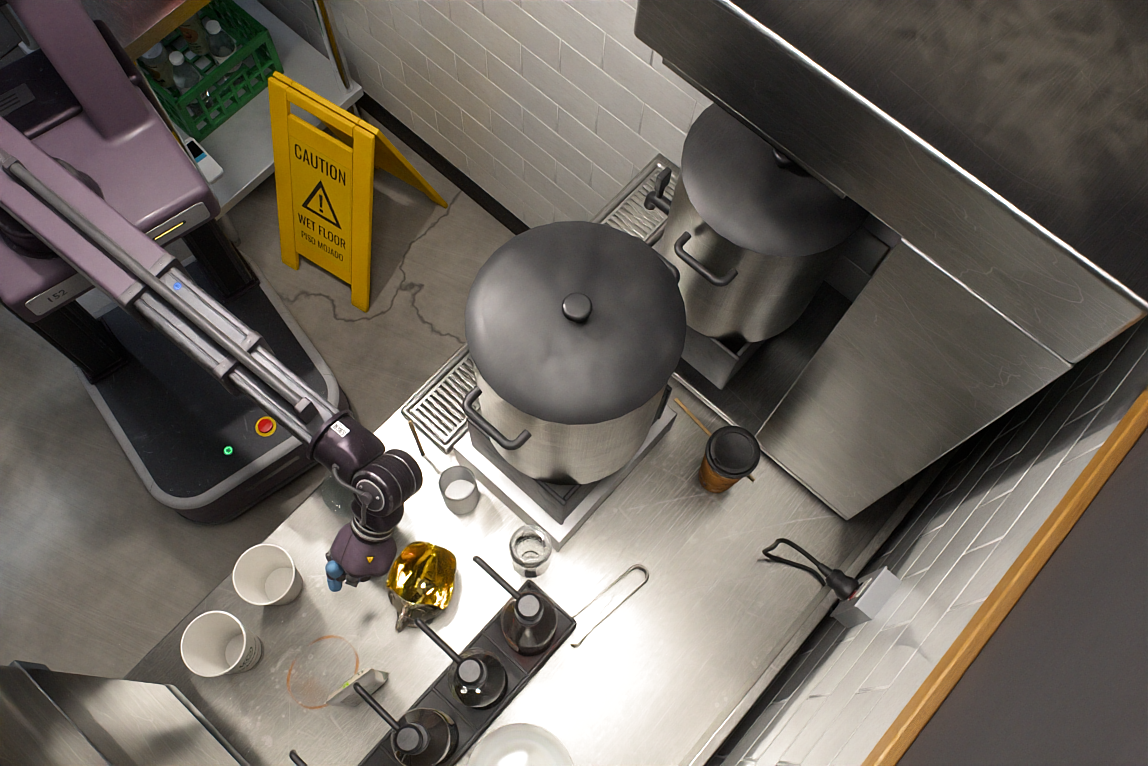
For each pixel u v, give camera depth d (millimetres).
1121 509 784
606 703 1527
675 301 1157
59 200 1341
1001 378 1026
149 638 2373
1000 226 863
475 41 2083
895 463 1337
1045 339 931
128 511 2470
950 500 1440
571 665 1544
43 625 2377
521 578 1586
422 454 1636
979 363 1034
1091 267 827
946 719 770
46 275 1508
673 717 1523
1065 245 832
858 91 875
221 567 2431
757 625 1571
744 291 1370
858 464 1421
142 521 2463
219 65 2437
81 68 1432
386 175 2793
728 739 1544
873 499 1474
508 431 1252
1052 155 859
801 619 1526
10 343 2605
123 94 1519
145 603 2400
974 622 841
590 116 1974
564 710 1523
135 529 2456
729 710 1465
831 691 1182
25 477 2492
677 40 992
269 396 1306
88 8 1917
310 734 1503
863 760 873
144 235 1360
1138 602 628
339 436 1285
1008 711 677
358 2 2357
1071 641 674
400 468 1284
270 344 2352
